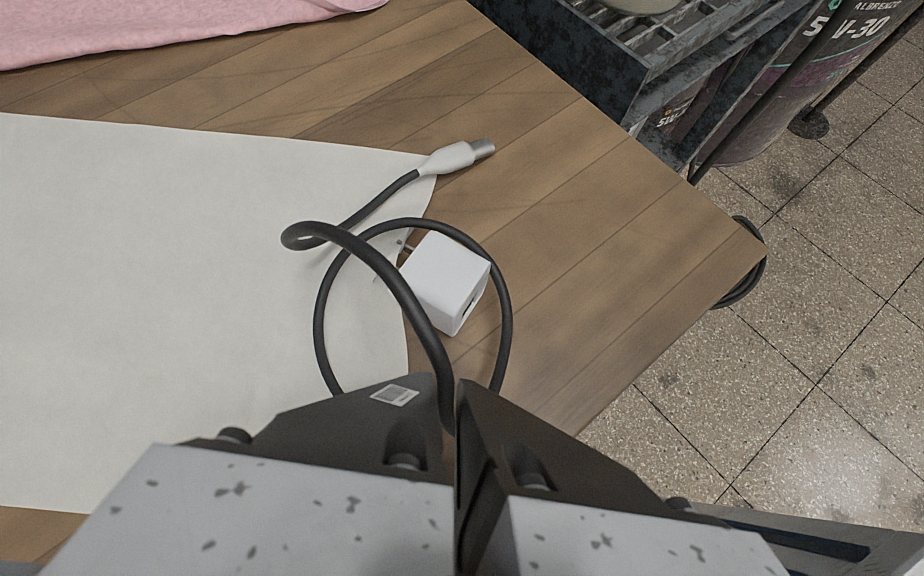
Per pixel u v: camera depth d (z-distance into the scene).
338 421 0.077
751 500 1.012
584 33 0.367
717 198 1.359
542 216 0.238
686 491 1.015
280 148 0.249
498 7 0.428
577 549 0.056
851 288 1.247
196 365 0.197
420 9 0.304
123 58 0.275
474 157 0.240
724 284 0.225
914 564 0.145
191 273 0.216
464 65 0.283
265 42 0.285
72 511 0.173
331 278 0.205
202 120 0.257
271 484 0.054
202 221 0.228
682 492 1.014
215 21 0.285
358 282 0.210
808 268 1.269
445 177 0.246
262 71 0.274
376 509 0.054
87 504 0.174
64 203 0.229
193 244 0.222
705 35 0.364
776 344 1.170
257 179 0.239
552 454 0.083
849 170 1.424
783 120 1.240
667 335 0.213
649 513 0.067
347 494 0.055
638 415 1.081
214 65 0.275
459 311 0.181
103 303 0.208
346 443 0.069
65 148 0.243
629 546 0.058
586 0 0.381
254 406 0.191
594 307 0.217
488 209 0.239
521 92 0.275
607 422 1.072
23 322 0.203
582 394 0.200
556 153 0.256
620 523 0.061
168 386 0.193
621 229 0.236
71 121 0.252
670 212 0.242
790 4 0.504
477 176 0.247
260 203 0.233
